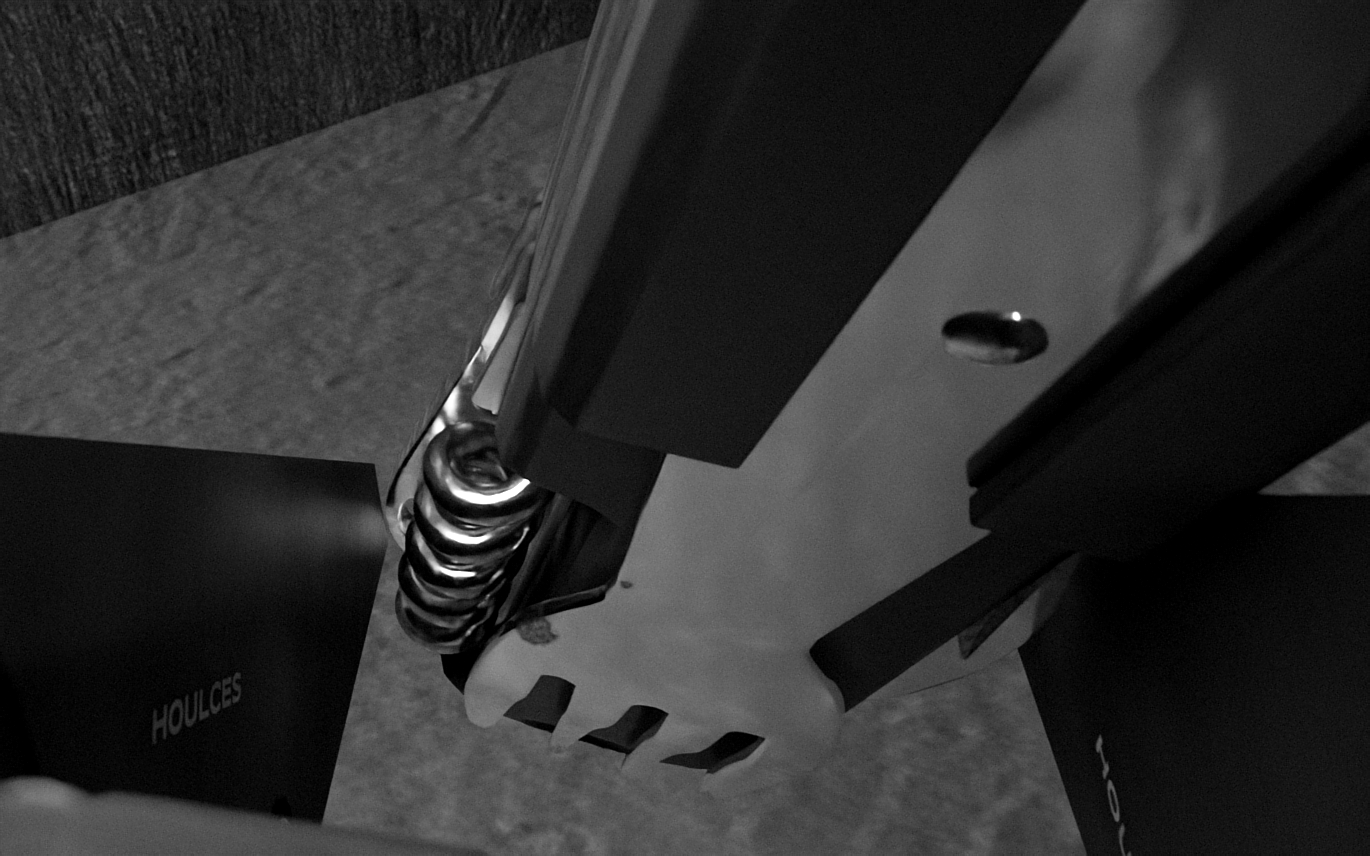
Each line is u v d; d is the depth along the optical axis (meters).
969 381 0.069
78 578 0.073
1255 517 0.067
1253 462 0.063
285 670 0.109
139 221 0.552
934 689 0.316
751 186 0.058
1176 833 0.081
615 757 0.320
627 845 0.303
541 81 0.569
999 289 0.062
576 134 0.079
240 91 0.559
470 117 0.559
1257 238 0.055
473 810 0.317
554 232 0.083
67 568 0.072
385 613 0.368
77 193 0.563
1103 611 0.092
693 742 0.123
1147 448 0.065
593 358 0.076
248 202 0.545
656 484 0.090
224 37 0.545
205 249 0.525
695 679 0.113
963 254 0.061
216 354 0.473
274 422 0.438
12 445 0.067
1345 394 0.057
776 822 0.299
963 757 0.302
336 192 0.537
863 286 0.062
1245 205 0.053
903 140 0.053
